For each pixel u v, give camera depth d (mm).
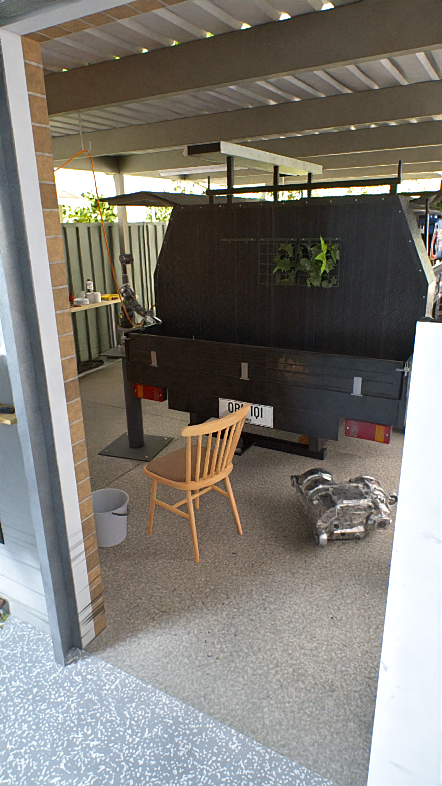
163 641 2217
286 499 3325
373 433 2764
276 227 3046
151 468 2796
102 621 2270
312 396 2837
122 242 6637
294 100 3667
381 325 2898
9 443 2017
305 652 2141
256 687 1986
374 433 2761
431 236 4095
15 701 1953
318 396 2818
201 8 2044
